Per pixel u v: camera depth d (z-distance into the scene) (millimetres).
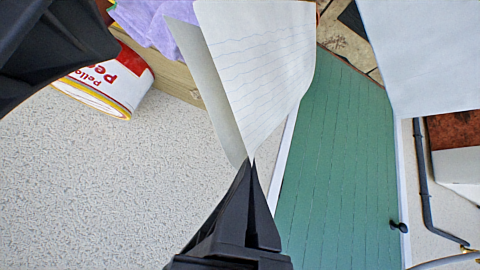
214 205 559
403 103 290
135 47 403
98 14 91
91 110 508
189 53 131
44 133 453
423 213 955
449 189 1051
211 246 83
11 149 422
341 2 818
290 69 166
